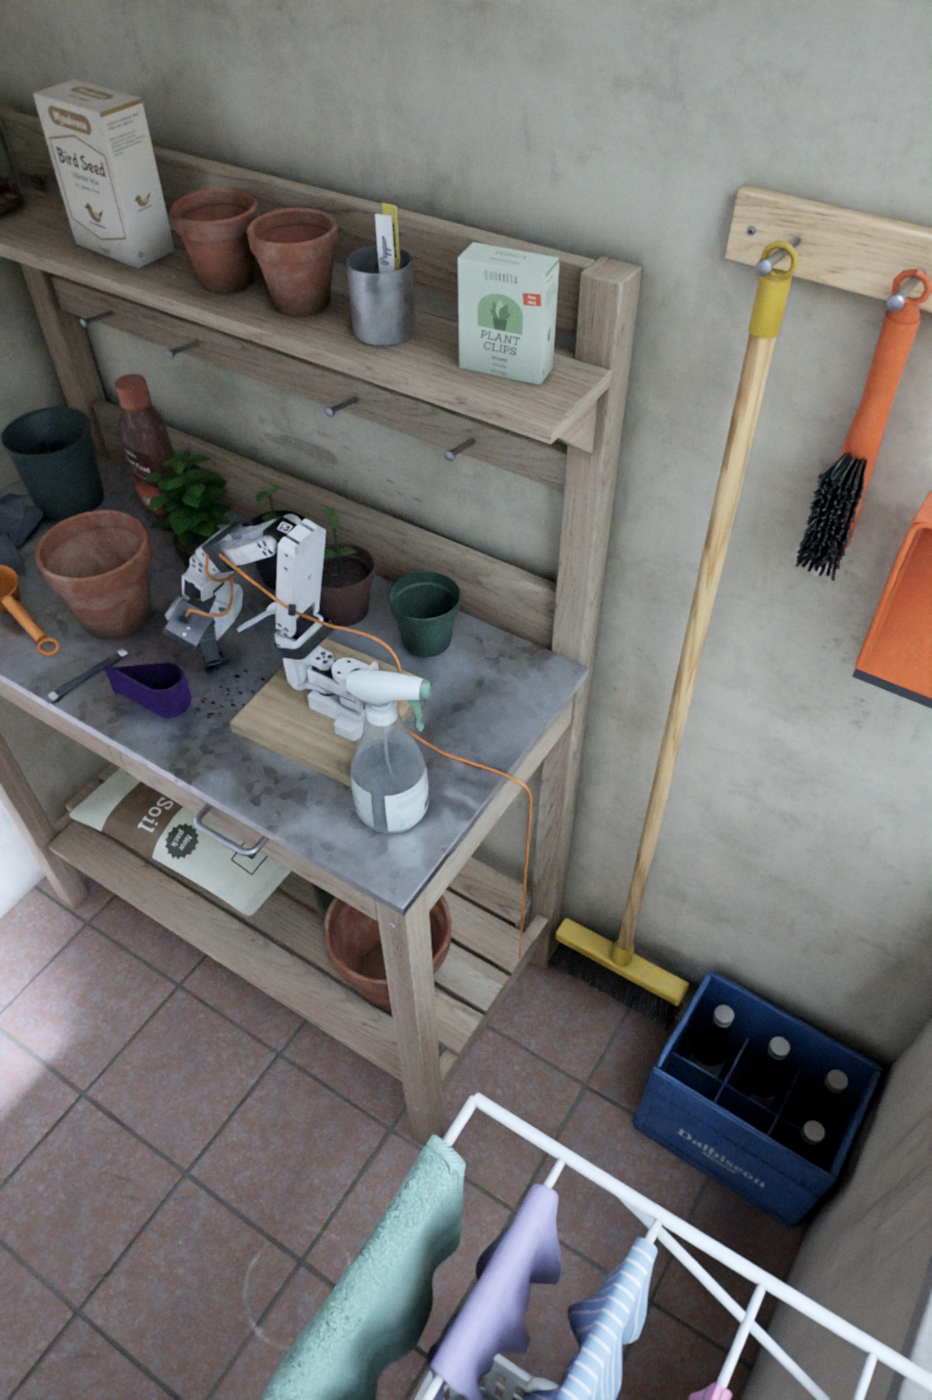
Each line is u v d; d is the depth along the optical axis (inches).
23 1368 58.73
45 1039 72.49
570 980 75.40
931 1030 54.01
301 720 47.18
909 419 35.10
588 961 69.09
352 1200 65.12
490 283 35.41
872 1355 25.00
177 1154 67.09
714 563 40.84
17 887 79.43
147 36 42.33
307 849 43.19
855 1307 41.08
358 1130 68.15
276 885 68.54
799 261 33.05
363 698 38.89
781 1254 62.73
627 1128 68.09
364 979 59.01
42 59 46.47
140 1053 71.78
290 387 49.79
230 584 46.70
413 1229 27.12
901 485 36.88
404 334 39.60
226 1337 59.88
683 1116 62.38
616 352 37.92
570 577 46.93
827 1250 53.15
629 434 42.16
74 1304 61.06
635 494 44.06
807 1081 66.07
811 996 61.73
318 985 66.06
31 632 51.24
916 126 29.20
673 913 64.25
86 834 74.14
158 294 42.77
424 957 48.14
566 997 74.50
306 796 45.08
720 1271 62.13
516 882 71.21
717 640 46.97
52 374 62.78
